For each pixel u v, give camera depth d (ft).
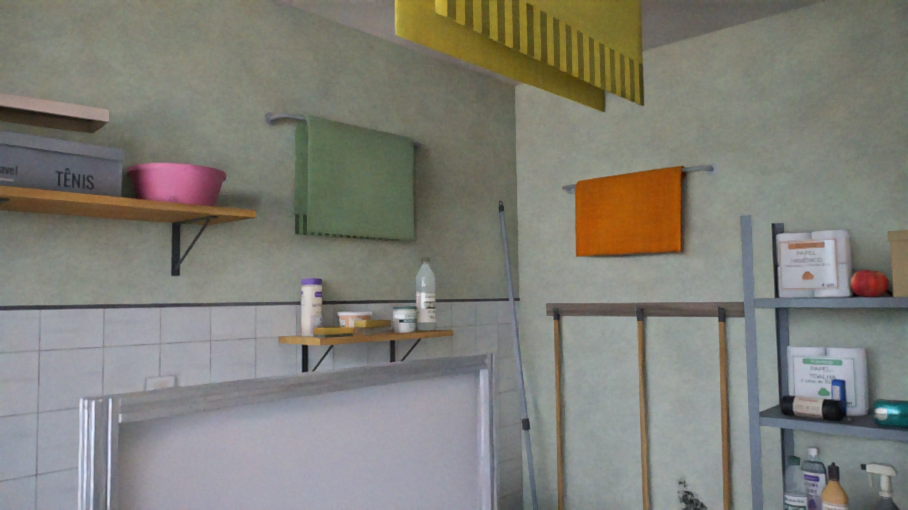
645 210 8.592
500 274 9.977
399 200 8.075
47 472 5.513
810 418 6.718
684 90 8.645
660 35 8.519
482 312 9.631
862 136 7.289
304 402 4.541
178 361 6.359
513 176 10.335
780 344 7.749
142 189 5.685
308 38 7.652
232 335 6.777
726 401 7.965
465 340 9.335
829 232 6.716
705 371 8.335
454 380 5.742
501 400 9.841
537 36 2.869
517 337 9.710
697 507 8.341
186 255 6.248
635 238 8.691
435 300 8.927
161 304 6.259
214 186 5.912
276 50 7.332
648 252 8.565
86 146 5.170
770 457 7.796
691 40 8.606
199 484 3.940
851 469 7.246
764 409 7.858
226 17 6.912
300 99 7.529
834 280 6.672
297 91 7.505
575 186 9.389
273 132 7.250
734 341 8.114
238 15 7.014
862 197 7.268
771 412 7.091
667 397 8.650
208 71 6.735
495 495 5.888
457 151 9.418
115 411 3.471
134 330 6.078
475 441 5.918
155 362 6.201
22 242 5.467
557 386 9.550
